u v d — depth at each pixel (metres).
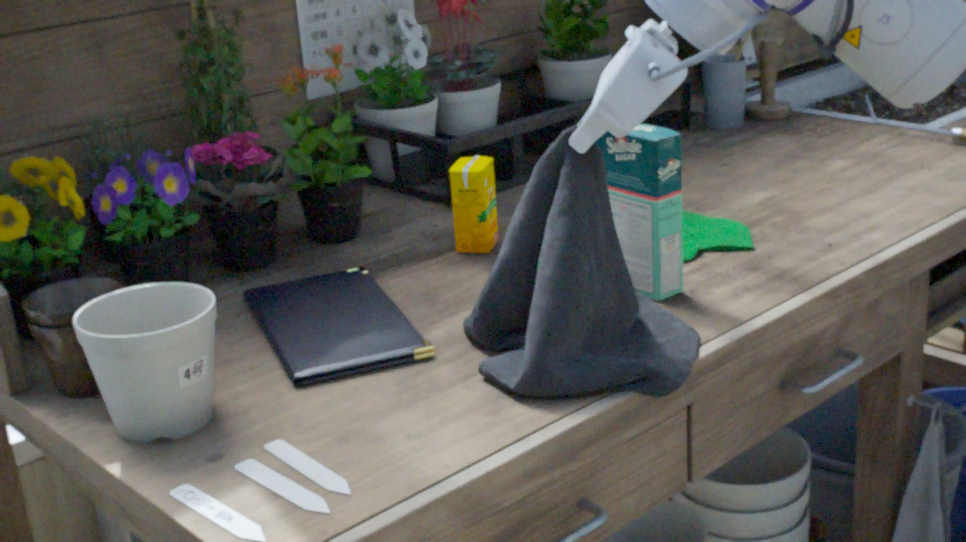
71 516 1.819
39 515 1.783
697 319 1.213
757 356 1.199
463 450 0.996
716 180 1.644
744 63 1.865
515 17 1.989
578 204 1.087
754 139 1.824
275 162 1.384
